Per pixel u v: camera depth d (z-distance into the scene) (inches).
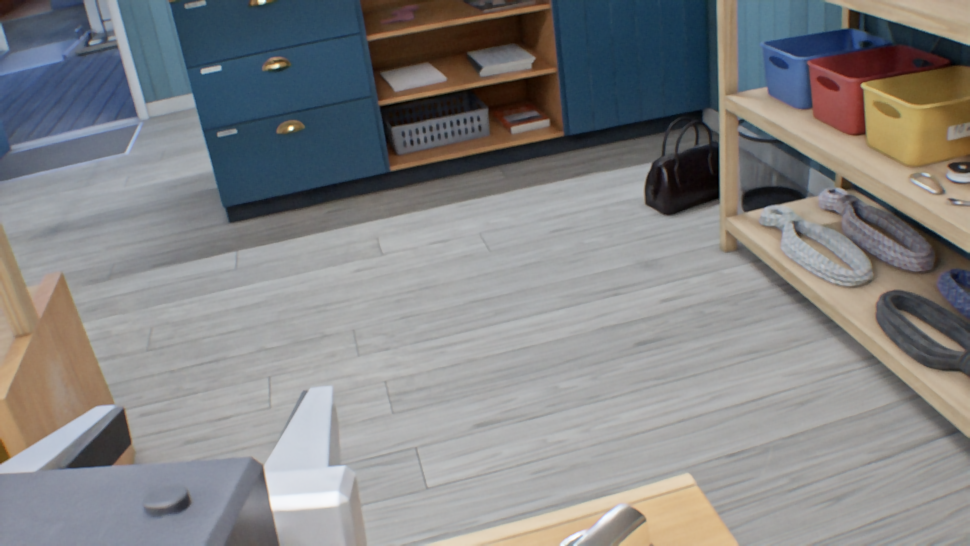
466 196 125.05
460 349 88.94
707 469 68.14
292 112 120.49
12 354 57.89
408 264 107.87
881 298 75.57
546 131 133.39
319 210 127.54
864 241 86.73
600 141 136.75
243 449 78.03
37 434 56.86
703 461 69.07
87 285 114.54
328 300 102.04
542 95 139.65
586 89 129.39
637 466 69.67
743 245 101.14
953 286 76.07
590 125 132.12
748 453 69.11
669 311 90.32
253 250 117.73
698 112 138.71
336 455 6.59
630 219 111.36
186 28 111.62
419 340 91.50
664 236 105.83
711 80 133.26
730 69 90.05
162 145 169.88
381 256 110.89
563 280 99.19
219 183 121.94
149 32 183.08
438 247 111.13
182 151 164.11
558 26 124.91
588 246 106.05
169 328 100.66
